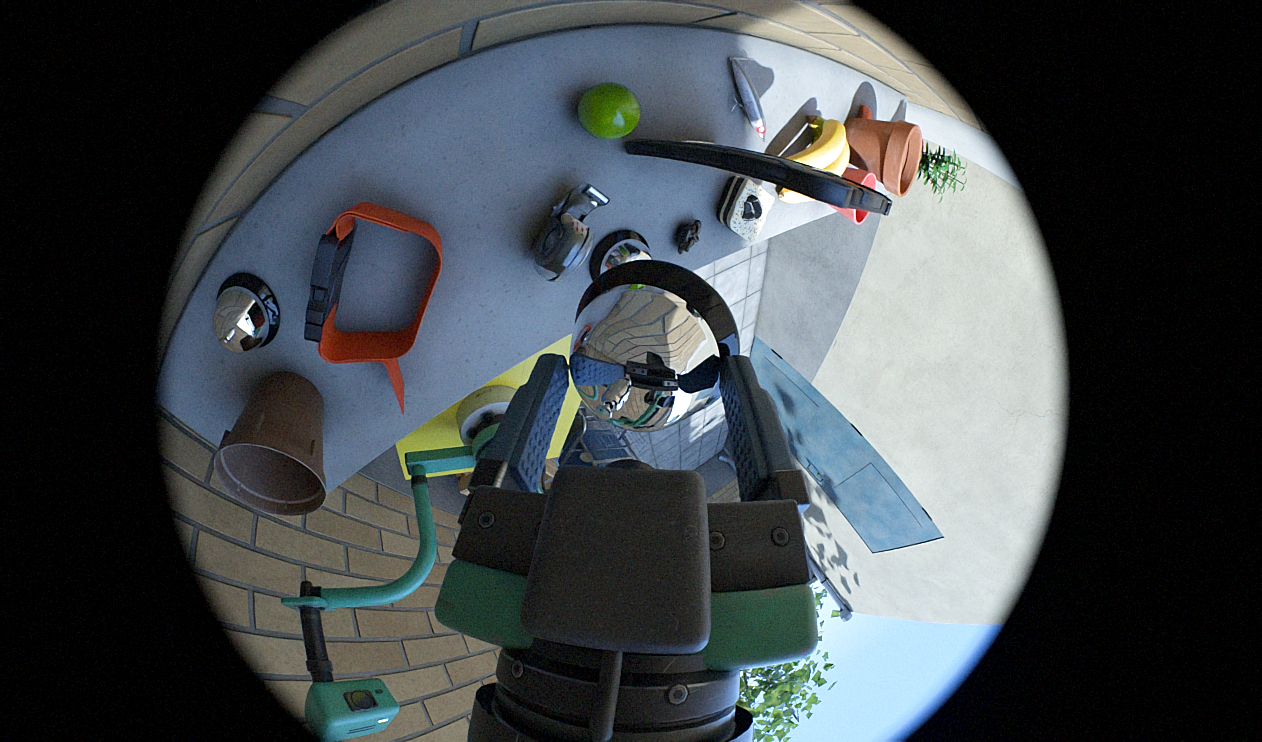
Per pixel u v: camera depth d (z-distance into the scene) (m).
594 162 0.232
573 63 0.148
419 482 0.379
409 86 0.107
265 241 0.111
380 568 0.479
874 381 1.181
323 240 0.118
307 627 0.134
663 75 0.179
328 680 0.106
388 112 0.114
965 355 0.608
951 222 0.447
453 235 0.221
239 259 0.099
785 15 0.078
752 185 0.282
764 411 0.084
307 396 0.202
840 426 1.597
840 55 0.143
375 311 0.223
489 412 0.466
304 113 0.054
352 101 0.081
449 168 0.177
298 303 0.166
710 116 0.230
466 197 0.203
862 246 0.891
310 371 0.210
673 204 0.306
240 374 0.148
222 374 0.130
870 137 0.248
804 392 1.826
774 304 1.675
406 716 0.233
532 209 0.242
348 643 0.264
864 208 0.119
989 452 0.555
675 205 0.308
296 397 0.185
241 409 0.164
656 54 0.159
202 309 0.086
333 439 0.276
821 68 0.189
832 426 1.677
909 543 1.173
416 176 0.166
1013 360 0.382
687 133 0.240
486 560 0.050
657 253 0.350
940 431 0.834
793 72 0.195
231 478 0.116
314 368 0.212
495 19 0.072
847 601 2.159
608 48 0.144
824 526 2.227
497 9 0.061
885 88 0.220
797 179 0.111
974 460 0.645
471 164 0.184
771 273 1.546
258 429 0.126
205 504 0.133
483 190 0.206
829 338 1.377
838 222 0.935
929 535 0.987
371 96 0.092
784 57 0.175
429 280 0.232
